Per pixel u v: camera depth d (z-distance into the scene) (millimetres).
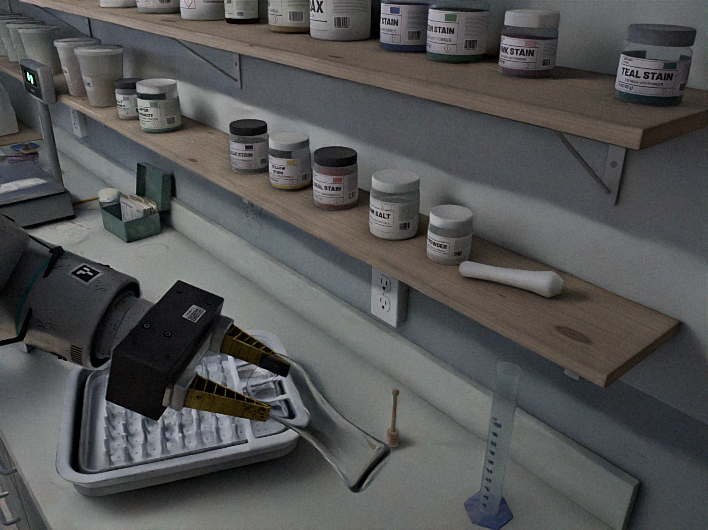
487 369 1021
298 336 1316
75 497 926
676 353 765
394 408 1002
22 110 2785
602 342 700
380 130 1055
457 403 1069
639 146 515
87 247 1680
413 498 935
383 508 918
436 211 862
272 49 864
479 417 1037
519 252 905
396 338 1152
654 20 677
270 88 1267
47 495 928
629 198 756
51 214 1797
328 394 1148
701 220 699
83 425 971
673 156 702
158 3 1234
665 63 559
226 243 1565
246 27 1068
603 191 772
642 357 697
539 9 775
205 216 1649
